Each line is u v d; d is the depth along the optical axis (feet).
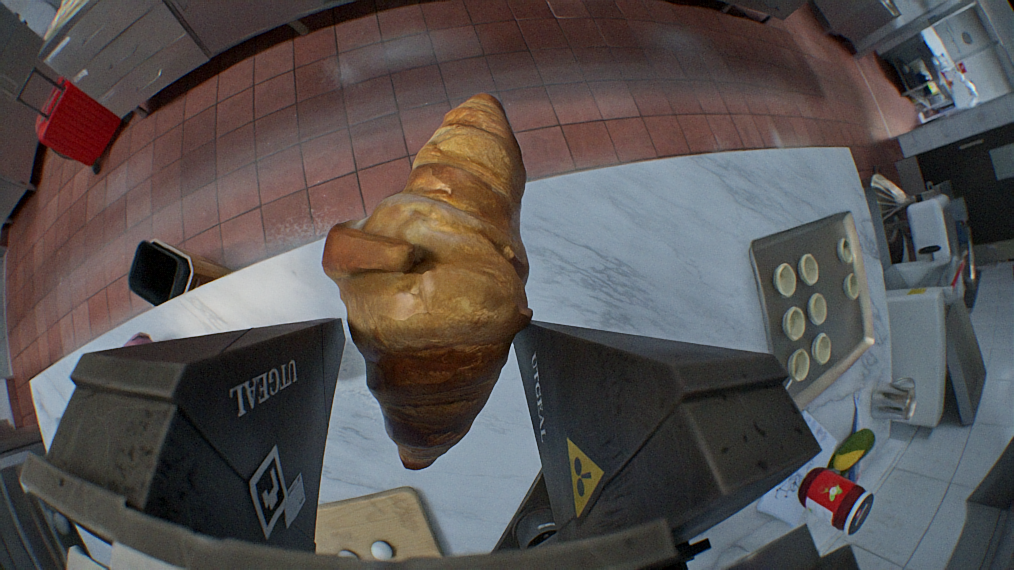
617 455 0.192
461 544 1.312
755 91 5.042
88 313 3.214
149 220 3.494
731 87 4.929
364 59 4.036
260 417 0.177
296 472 0.224
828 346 1.573
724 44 4.999
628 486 0.179
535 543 1.141
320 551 1.167
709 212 1.528
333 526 1.183
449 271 0.318
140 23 1.797
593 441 0.224
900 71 6.507
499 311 0.337
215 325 1.196
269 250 3.807
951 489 0.864
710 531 1.489
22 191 2.258
